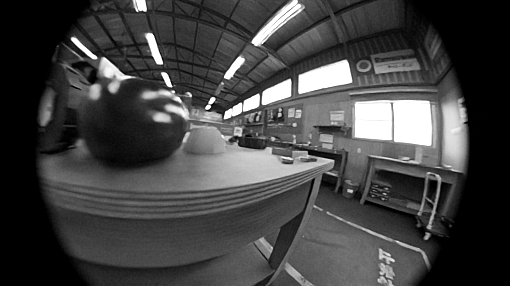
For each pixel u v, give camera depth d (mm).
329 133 1868
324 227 659
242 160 147
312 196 213
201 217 78
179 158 109
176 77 4409
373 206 731
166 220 59
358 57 1053
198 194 52
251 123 4433
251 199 75
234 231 101
